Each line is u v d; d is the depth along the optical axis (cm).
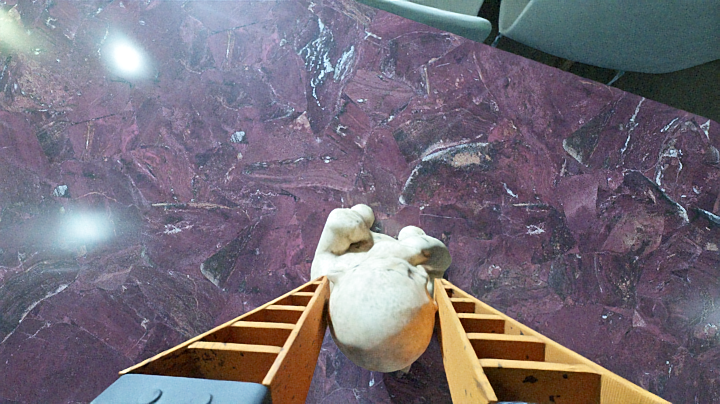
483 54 24.6
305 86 24.8
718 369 24.0
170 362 7.6
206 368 8.0
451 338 9.2
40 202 25.0
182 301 24.7
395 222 24.5
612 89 24.4
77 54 25.1
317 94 24.8
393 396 24.3
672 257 24.2
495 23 115.2
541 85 24.5
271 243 24.7
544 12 52.8
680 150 24.3
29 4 25.2
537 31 58.3
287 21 24.9
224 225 24.7
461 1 70.0
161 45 25.0
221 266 24.7
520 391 7.1
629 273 24.2
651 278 24.2
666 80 113.9
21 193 25.0
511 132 24.5
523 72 24.5
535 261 24.3
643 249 24.2
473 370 6.9
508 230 24.4
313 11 24.9
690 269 24.1
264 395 6.3
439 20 37.5
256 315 9.8
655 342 24.1
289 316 10.0
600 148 24.4
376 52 24.7
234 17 24.9
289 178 24.7
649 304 24.1
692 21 42.7
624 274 24.2
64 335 24.8
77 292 24.8
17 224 25.0
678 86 113.8
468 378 7.3
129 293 24.8
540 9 52.6
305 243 24.6
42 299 24.9
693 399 24.0
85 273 24.8
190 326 24.7
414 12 37.4
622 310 24.2
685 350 24.0
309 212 24.6
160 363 7.4
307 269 24.6
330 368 24.4
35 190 25.0
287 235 24.6
